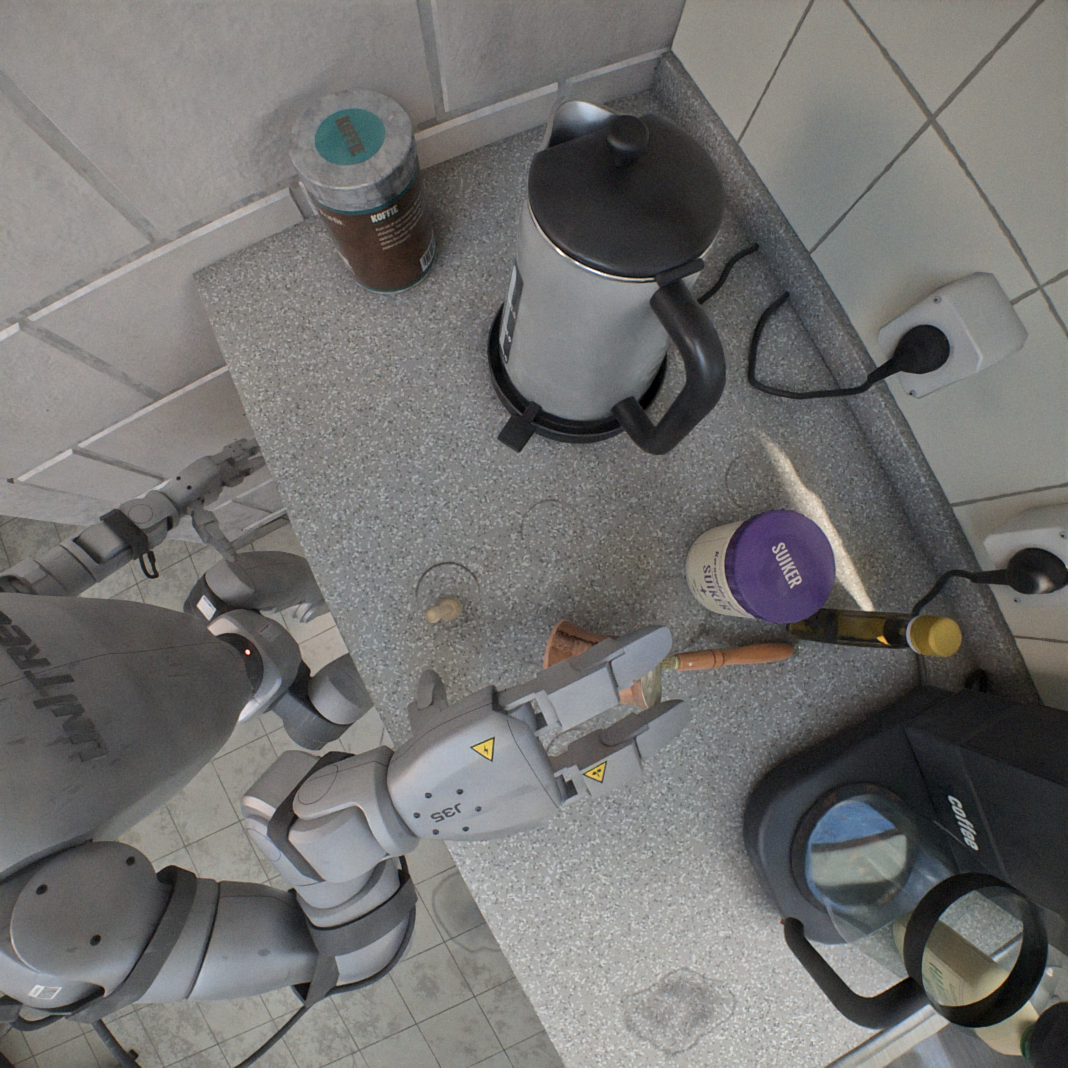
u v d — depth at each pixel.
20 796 0.223
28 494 0.634
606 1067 0.397
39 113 0.280
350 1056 1.201
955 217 0.304
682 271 0.237
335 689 0.622
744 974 0.410
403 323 0.456
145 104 0.304
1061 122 0.230
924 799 0.387
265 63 0.318
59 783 0.240
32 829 0.221
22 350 0.430
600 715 0.428
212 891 0.268
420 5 0.332
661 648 0.249
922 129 0.295
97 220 0.360
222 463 0.597
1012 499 0.357
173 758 0.325
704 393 0.264
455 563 0.436
